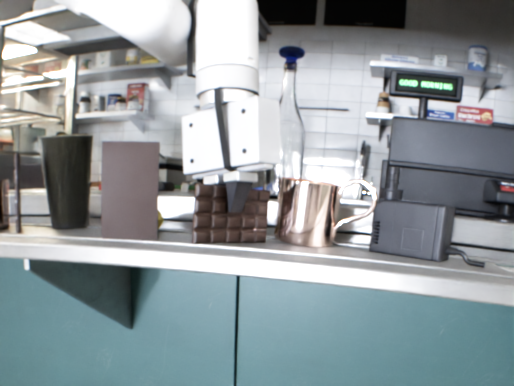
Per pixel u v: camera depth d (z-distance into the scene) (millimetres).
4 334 905
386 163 943
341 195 580
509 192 793
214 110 495
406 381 777
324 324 772
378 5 2398
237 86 471
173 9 424
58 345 884
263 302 779
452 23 2362
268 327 791
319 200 561
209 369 836
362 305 751
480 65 2252
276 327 788
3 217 651
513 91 2420
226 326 804
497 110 2474
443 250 543
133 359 860
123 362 866
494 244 671
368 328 760
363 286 450
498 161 925
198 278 786
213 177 522
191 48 479
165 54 486
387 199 571
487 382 752
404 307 739
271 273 462
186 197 733
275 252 505
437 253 542
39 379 921
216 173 531
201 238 515
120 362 867
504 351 731
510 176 904
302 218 569
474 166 938
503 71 2394
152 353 848
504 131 903
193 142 525
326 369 796
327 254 502
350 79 2571
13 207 795
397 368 772
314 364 797
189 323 815
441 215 528
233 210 530
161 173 2482
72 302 847
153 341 840
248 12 456
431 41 2420
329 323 770
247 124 471
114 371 876
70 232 625
